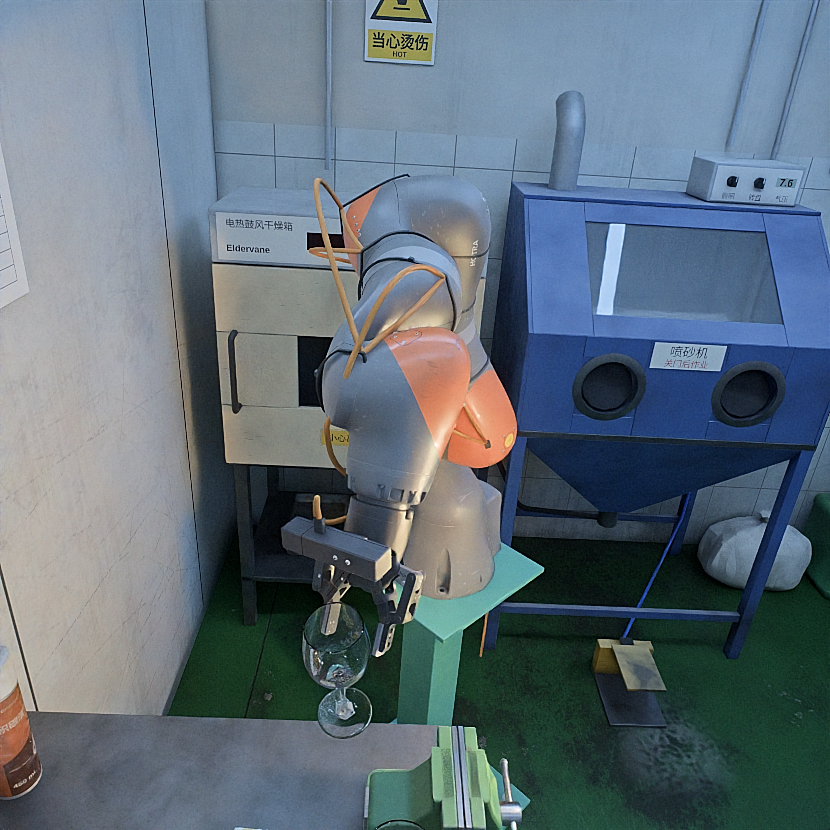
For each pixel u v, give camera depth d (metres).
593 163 2.298
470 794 0.855
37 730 1.042
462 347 0.756
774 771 2.011
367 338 0.836
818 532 2.784
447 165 2.298
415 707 1.656
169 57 1.798
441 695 1.641
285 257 1.776
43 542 1.256
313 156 2.283
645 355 1.890
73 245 1.316
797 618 2.612
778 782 1.979
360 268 0.955
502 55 2.153
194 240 2.100
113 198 1.489
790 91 2.170
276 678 2.210
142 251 1.675
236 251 1.768
